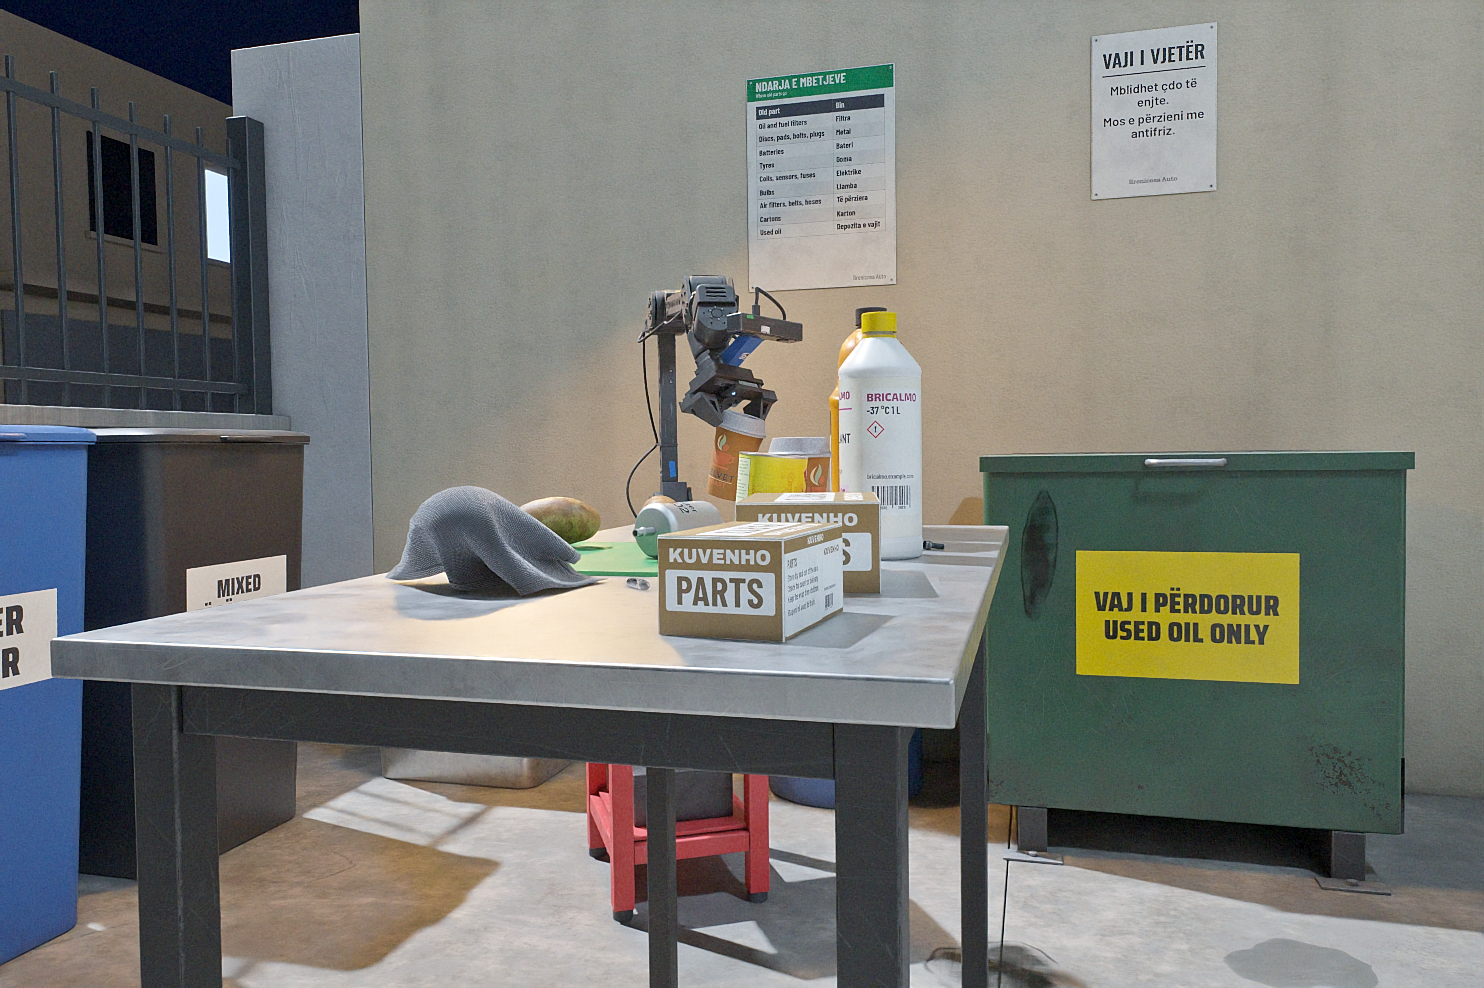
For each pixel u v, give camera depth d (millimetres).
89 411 2727
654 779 1553
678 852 1982
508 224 3223
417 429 3335
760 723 567
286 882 2159
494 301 3245
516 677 566
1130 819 2455
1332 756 2091
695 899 2049
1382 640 2059
